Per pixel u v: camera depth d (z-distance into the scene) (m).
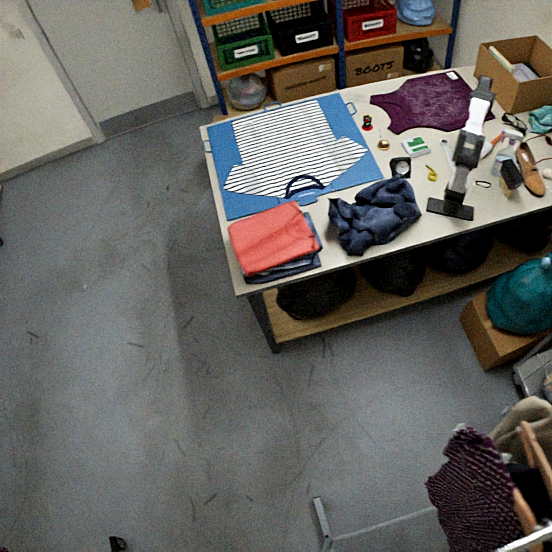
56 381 2.561
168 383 2.476
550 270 1.771
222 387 2.429
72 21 2.535
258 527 2.053
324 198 1.871
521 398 2.167
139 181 3.229
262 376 2.431
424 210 1.783
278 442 2.252
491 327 2.108
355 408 2.284
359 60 2.966
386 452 2.154
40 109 3.051
